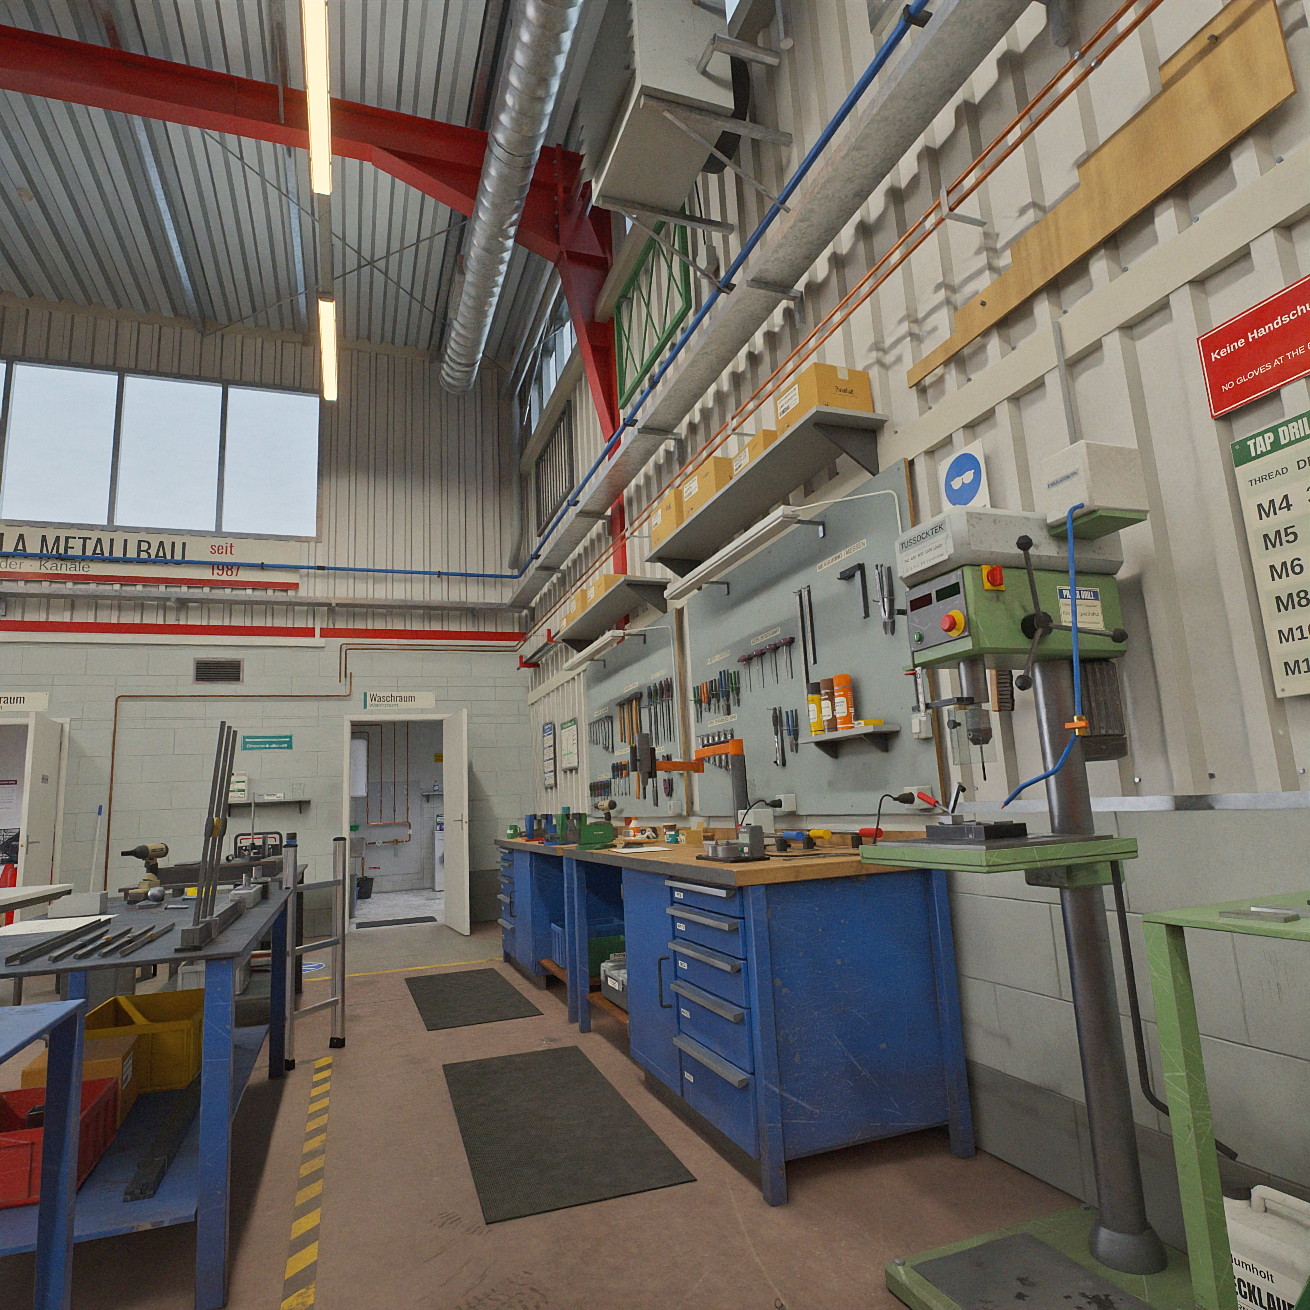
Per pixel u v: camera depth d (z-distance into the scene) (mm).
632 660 5488
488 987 5067
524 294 8312
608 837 3895
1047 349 2243
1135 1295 1610
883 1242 1961
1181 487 1911
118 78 5289
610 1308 1758
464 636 8720
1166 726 1906
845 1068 2345
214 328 8400
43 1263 1246
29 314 7867
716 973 2475
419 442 8979
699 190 4570
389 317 8570
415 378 9097
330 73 5707
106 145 6137
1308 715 1648
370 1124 2898
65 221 6889
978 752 2527
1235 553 1759
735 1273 1865
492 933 7378
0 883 8858
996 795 2411
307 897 7755
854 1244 1959
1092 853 1646
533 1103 3012
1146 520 1961
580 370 6866
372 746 12311
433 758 12585
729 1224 2086
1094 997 1804
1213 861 1792
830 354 3345
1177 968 1253
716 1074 2466
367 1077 3431
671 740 4802
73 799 7252
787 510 3031
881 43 3023
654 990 2969
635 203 3954
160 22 5237
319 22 3787
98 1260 2047
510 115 4747
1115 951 2020
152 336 8207
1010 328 2421
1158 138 1906
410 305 8358
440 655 8602
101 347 8038
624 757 5623
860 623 3029
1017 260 2318
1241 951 1731
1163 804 1905
